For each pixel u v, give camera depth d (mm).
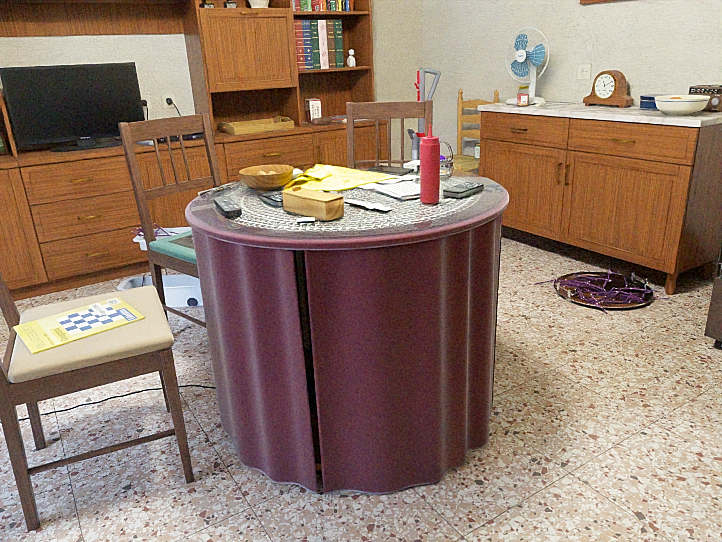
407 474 1551
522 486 1564
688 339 2294
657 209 2611
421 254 1348
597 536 1394
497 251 1648
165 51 3400
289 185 1779
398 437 1498
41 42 3059
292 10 3420
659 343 2274
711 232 2692
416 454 1539
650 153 2573
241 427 1626
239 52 3323
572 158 2937
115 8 3191
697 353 2189
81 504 1571
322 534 1437
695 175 2473
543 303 2675
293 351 1417
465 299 1461
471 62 3960
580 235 3011
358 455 1515
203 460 1723
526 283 2912
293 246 1290
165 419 1931
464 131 3993
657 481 1560
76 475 1684
